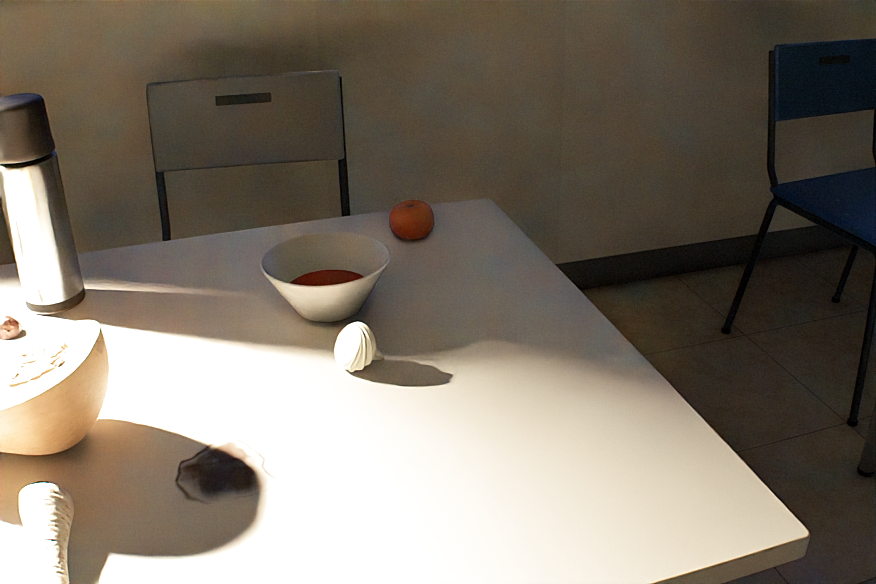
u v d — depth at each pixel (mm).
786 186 2160
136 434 838
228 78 1794
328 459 804
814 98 2135
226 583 665
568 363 943
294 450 816
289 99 1822
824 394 2151
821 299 2599
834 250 2910
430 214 1226
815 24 2510
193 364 952
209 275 1146
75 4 1912
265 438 833
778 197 2158
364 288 999
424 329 1013
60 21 1918
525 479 774
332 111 1841
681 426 838
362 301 1025
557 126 2415
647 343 2394
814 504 1788
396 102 2251
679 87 2471
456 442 824
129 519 729
